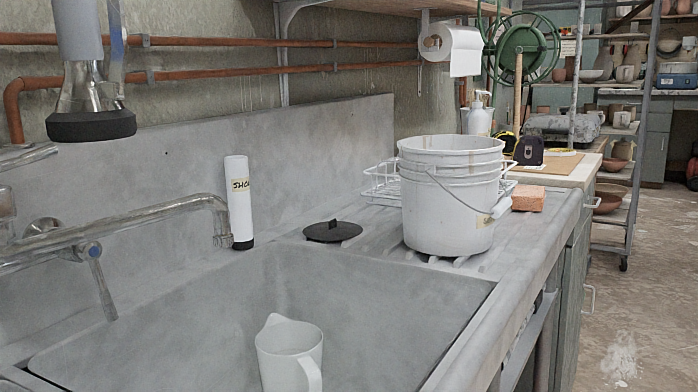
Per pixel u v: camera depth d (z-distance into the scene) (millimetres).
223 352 935
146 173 824
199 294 868
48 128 402
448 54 1389
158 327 801
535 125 2508
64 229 577
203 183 930
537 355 1429
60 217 711
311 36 1238
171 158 863
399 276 897
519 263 884
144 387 790
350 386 1010
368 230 1083
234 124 982
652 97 4552
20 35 657
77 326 711
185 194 897
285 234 1067
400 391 954
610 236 3572
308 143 1196
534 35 2136
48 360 656
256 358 1019
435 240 921
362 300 950
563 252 1421
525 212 1188
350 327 978
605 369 2086
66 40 394
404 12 1496
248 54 1059
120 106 421
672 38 4775
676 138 4952
